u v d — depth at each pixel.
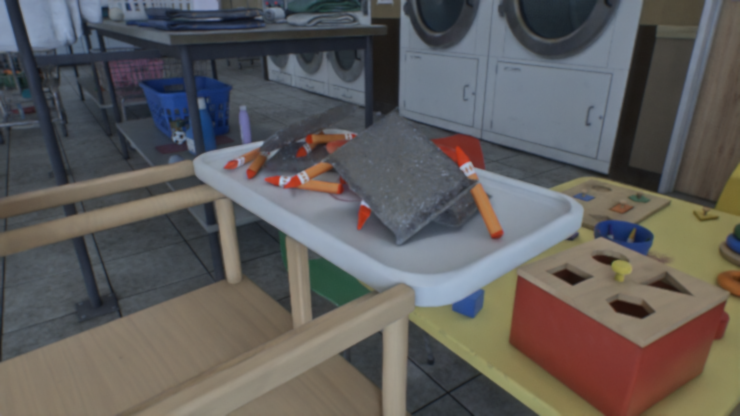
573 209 0.456
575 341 0.551
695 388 0.575
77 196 0.539
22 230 0.487
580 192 1.143
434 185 0.427
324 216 0.476
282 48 1.565
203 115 2.267
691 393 0.568
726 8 2.164
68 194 0.532
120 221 0.541
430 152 0.444
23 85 3.505
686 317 0.511
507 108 3.212
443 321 0.701
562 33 3.269
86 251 1.520
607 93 2.624
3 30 1.406
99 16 1.523
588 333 0.533
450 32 3.426
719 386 0.578
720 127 2.291
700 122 2.356
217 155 0.650
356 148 0.458
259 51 1.526
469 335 0.671
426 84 3.823
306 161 0.595
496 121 3.317
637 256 0.633
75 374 0.505
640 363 0.488
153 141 2.634
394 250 0.409
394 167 0.441
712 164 2.355
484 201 0.433
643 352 0.483
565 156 2.936
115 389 0.485
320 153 0.613
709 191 2.394
